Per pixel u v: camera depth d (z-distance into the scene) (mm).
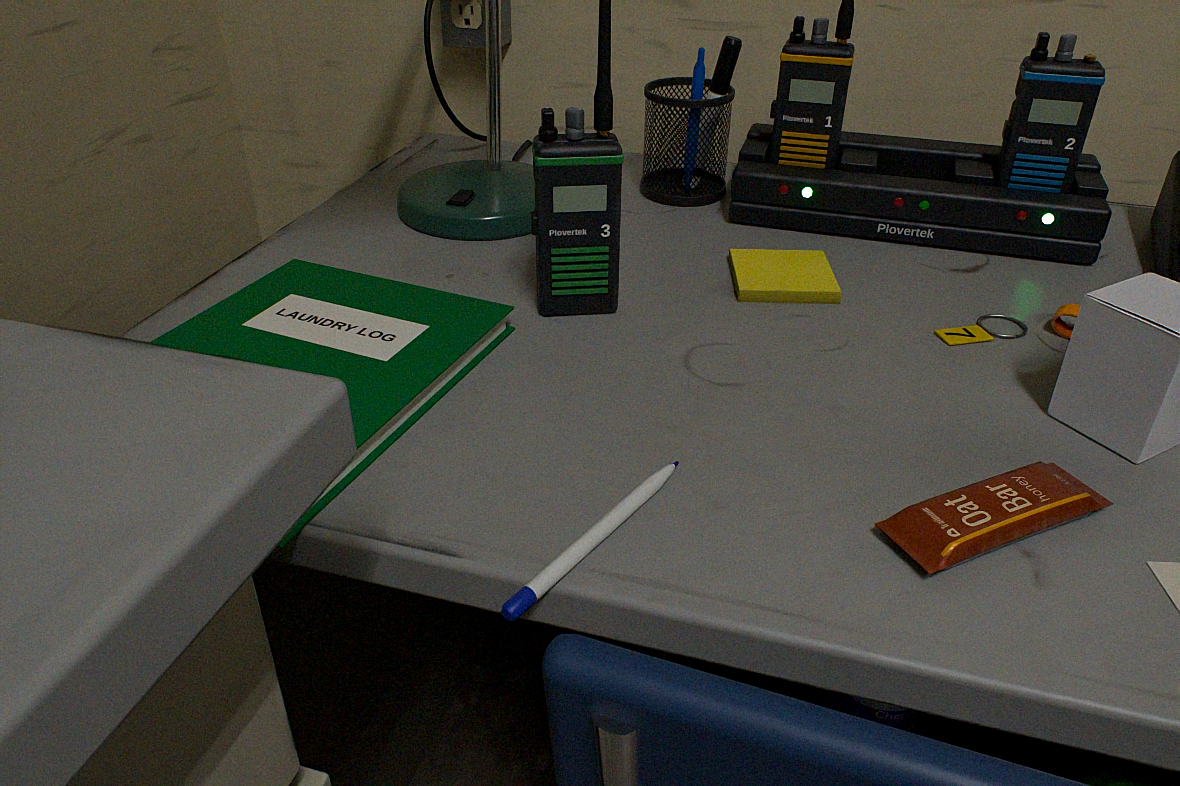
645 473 513
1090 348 528
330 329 610
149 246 1042
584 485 503
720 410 567
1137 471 519
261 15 1072
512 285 711
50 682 205
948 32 877
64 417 288
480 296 695
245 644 349
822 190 778
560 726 333
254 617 352
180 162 1068
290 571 815
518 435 542
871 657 405
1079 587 441
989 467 521
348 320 621
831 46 761
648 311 677
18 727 198
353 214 830
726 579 443
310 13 1053
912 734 290
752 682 747
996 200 742
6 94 838
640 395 580
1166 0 814
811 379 599
